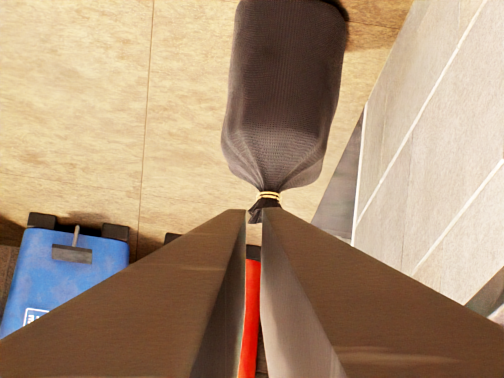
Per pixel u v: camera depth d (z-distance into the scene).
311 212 3.673
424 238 2.036
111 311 0.084
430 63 2.217
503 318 0.768
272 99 2.398
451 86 2.007
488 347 0.078
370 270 0.093
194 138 3.265
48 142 3.409
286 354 0.098
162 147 3.347
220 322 0.091
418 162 2.188
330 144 3.198
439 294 0.088
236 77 2.448
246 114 2.392
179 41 2.772
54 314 0.083
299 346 0.091
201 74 2.911
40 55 2.920
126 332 0.080
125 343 0.078
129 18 2.701
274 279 0.103
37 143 3.425
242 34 2.472
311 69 2.433
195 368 0.077
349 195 3.511
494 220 1.616
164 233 4.007
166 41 2.779
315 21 2.461
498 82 1.704
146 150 3.379
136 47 2.823
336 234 3.825
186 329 0.081
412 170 2.234
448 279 1.826
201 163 3.419
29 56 2.932
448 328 0.081
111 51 2.857
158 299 0.086
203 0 2.591
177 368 0.075
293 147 2.404
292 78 2.417
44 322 0.082
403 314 0.084
